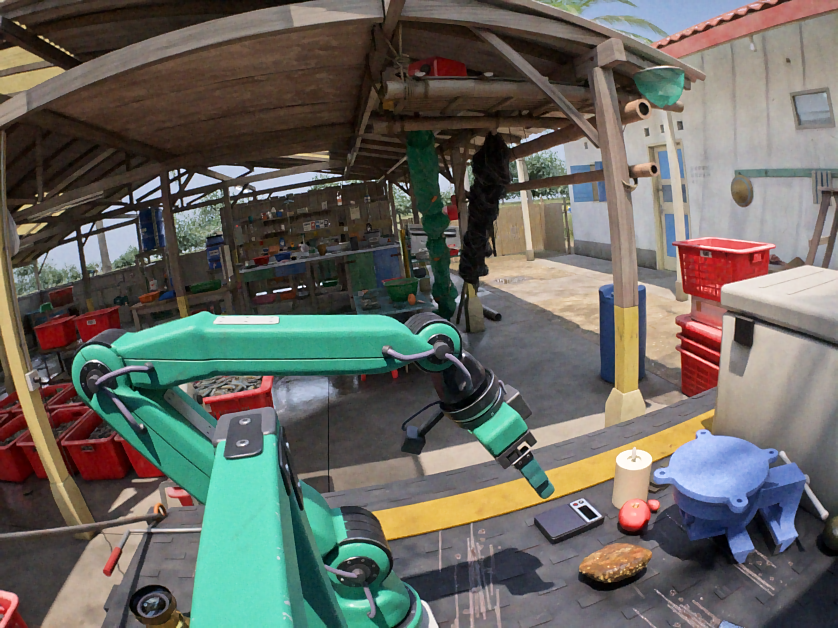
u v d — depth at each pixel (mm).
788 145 3597
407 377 3764
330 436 2857
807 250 3661
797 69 3073
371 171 9185
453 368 458
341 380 3875
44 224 6998
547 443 2423
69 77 1334
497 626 552
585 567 596
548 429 2577
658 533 669
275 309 7653
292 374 405
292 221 9567
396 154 6341
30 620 989
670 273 6394
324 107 3473
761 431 707
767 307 679
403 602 485
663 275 6318
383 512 883
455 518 836
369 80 2486
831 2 1624
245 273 6278
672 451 902
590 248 8866
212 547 114
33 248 7288
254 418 206
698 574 538
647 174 1769
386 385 3644
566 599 579
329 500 995
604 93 1780
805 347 585
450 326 451
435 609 607
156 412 364
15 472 2087
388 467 2416
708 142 4964
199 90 2400
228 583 98
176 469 376
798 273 800
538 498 856
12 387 3841
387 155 6771
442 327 444
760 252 1982
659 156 6259
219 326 386
